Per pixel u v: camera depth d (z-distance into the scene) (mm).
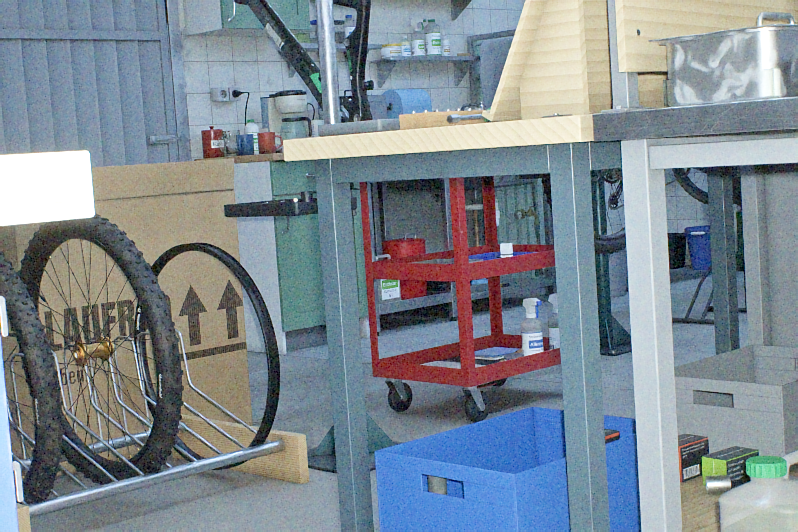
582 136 1722
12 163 673
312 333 6105
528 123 1779
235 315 4255
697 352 5221
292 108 6256
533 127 1774
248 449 3488
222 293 4218
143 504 3439
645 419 1730
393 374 4337
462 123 2024
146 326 4020
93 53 5838
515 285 7026
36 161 682
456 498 2018
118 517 3326
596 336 1813
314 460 3763
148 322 3192
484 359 4569
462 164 1915
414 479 2081
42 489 3045
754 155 1580
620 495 2107
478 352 4640
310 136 6282
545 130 1760
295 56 4059
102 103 5883
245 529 3139
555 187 1796
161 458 3273
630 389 4555
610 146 1830
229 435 3550
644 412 1730
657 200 1703
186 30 6197
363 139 2016
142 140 6029
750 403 2504
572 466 1827
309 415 4477
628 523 2123
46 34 5663
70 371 3842
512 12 7838
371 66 7050
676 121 1612
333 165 2116
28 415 3772
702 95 1628
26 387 3762
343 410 2163
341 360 2153
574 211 1778
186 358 4123
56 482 3751
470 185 7043
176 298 4096
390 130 2056
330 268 2149
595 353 1812
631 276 1721
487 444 2328
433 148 1911
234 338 4253
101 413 3546
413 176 1989
